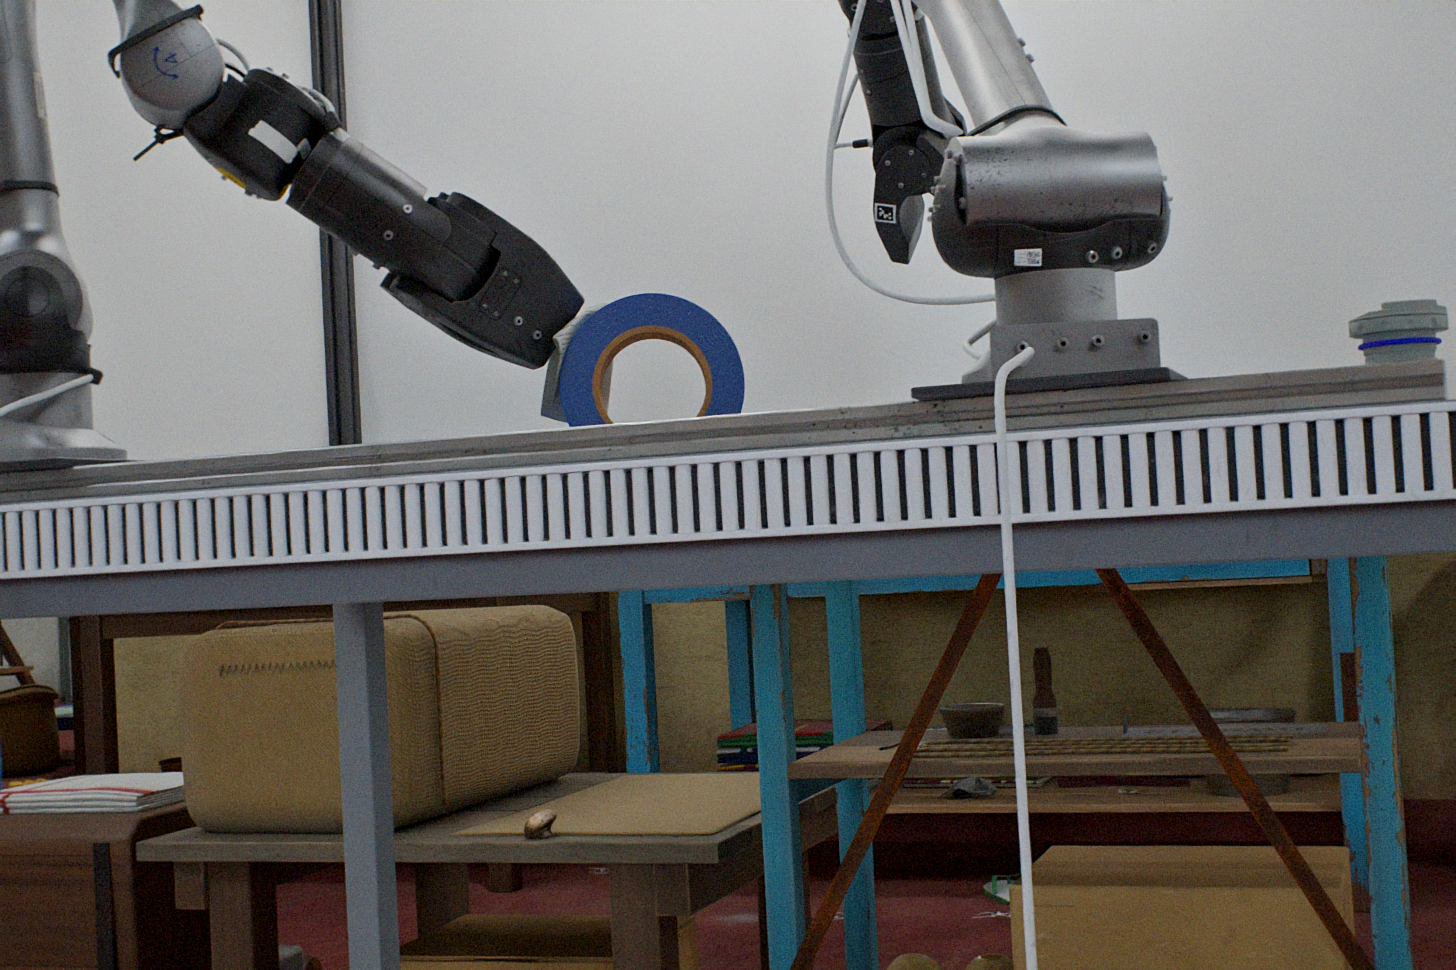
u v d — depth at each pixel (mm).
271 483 1124
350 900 2251
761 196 2142
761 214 2142
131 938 2838
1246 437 892
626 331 1339
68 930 2875
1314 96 1940
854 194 2105
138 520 1107
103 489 1164
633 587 1041
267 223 2202
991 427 976
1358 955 2175
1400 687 4572
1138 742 2392
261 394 2170
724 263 2156
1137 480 909
